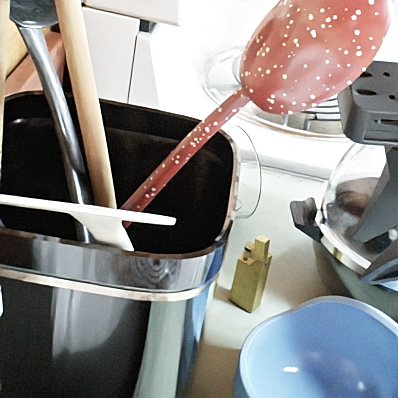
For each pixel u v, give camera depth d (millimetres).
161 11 792
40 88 747
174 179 531
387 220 587
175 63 909
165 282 397
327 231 658
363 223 585
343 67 393
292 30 400
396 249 532
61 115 480
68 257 389
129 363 420
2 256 390
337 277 652
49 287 399
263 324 560
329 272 660
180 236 548
